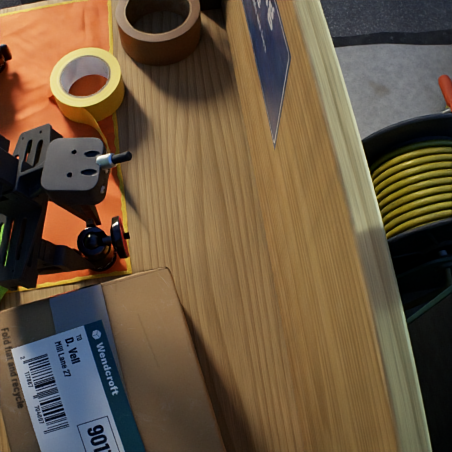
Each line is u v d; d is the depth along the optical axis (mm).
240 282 624
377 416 295
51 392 493
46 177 456
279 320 611
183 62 717
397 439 268
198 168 668
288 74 401
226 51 724
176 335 515
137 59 711
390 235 1324
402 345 284
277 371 593
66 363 503
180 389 500
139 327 517
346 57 1807
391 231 1318
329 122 325
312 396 482
